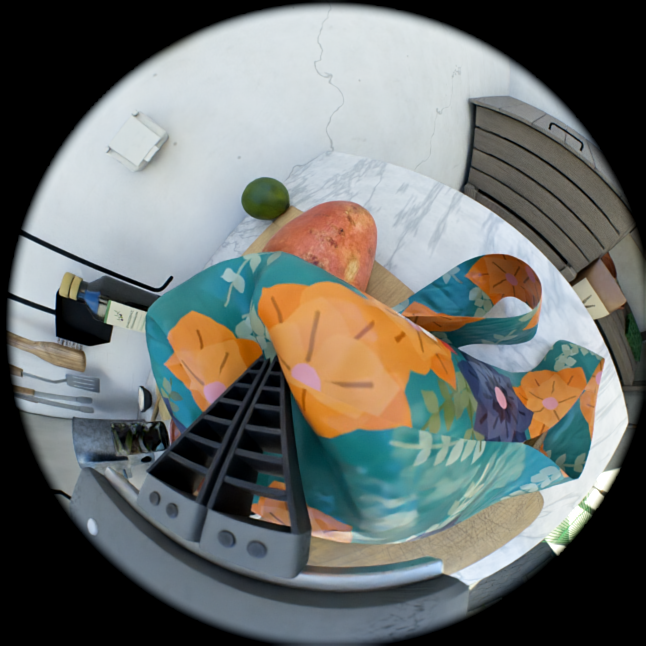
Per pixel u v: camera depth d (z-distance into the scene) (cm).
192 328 7.1
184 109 7.7
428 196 16.9
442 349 7.2
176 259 26.8
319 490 6.5
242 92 10.3
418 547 7.3
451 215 15.3
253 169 24.0
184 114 8.5
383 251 17.5
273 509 6.6
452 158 45.9
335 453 5.2
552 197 23.1
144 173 11.6
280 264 6.9
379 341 5.2
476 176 52.3
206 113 10.5
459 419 5.2
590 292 25.0
